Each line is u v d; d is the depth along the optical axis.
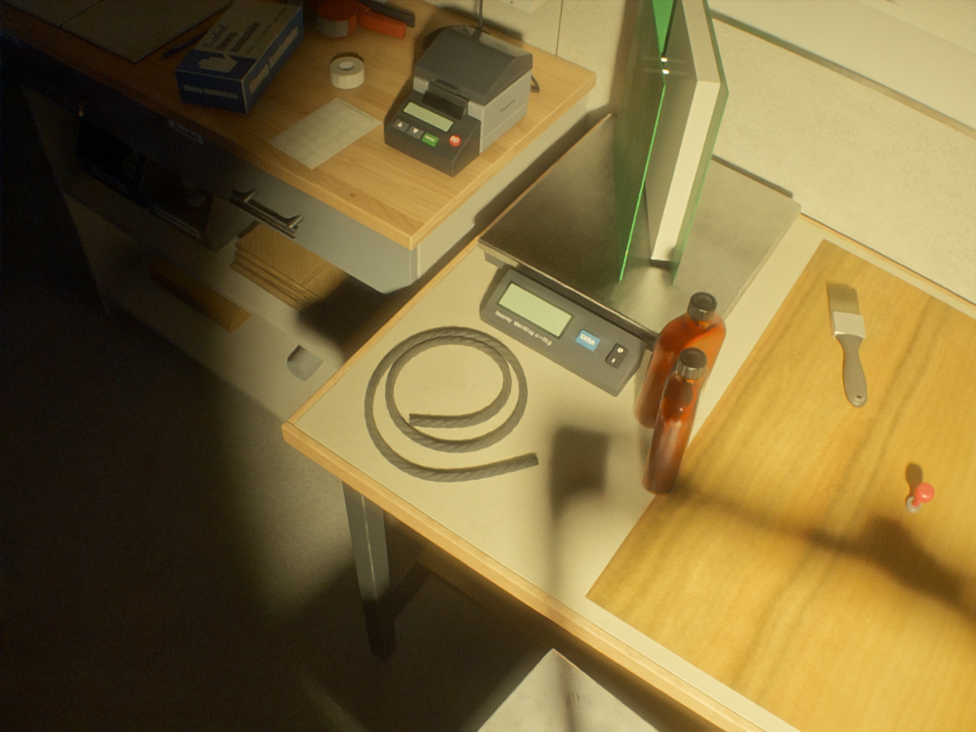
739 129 1.425
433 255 1.363
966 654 0.994
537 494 1.101
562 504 1.095
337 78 1.435
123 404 2.189
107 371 2.246
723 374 1.228
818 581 1.047
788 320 1.292
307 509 2.050
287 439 1.156
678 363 0.971
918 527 1.096
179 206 1.957
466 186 1.321
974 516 1.109
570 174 1.365
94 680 1.774
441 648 1.873
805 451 1.158
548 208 1.316
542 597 1.021
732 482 1.124
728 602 1.026
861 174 1.342
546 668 0.962
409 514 1.078
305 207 1.386
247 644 1.849
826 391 1.219
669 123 1.177
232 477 2.087
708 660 0.983
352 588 1.942
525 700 0.939
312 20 1.527
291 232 1.382
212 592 1.913
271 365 2.165
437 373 1.202
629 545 1.065
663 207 1.189
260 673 1.814
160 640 1.839
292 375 2.151
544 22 1.510
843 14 1.175
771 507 1.105
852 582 1.047
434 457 1.125
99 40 1.499
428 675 1.836
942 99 1.168
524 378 1.191
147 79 1.449
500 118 1.347
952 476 1.145
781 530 1.086
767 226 1.324
